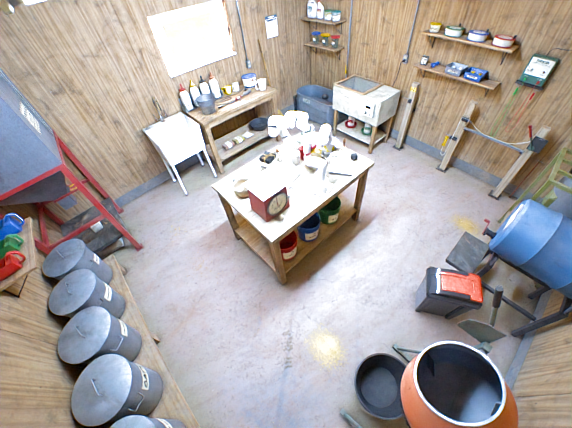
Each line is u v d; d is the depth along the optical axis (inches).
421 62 108.48
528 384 58.32
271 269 101.01
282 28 136.76
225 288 97.04
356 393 65.22
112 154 114.00
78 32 81.41
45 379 51.02
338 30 135.77
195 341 84.67
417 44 110.04
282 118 69.40
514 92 90.72
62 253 77.31
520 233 59.80
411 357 74.95
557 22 72.31
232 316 89.73
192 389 74.99
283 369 77.39
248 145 143.37
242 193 78.05
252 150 154.17
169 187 138.38
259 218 75.27
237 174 88.24
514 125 99.24
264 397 72.61
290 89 168.16
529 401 53.82
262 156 91.92
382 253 101.66
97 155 109.46
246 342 83.56
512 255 63.28
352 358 77.85
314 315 87.93
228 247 109.34
